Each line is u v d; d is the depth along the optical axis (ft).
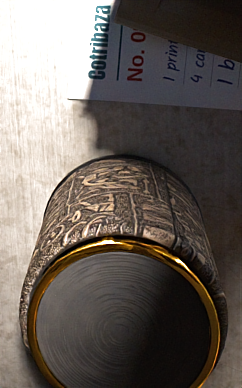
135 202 0.892
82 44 1.096
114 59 1.095
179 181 1.096
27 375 1.232
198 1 0.619
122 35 1.086
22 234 1.182
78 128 1.130
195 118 1.096
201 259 0.807
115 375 0.821
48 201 1.146
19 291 1.204
